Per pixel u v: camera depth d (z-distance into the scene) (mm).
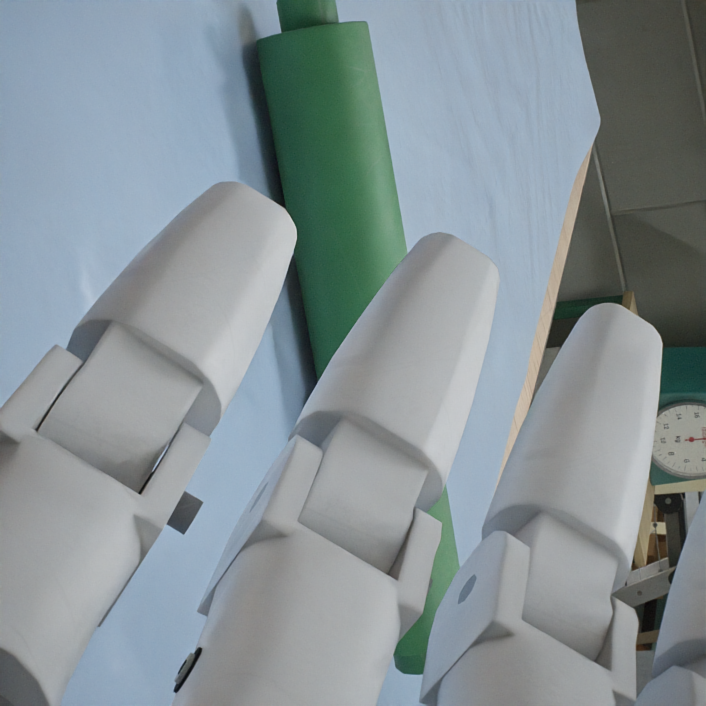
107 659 184
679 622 114
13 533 78
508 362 415
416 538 101
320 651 84
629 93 2109
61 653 74
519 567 105
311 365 268
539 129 495
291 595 87
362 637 88
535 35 503
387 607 92
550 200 501
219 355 101
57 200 187
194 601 213
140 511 86
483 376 387
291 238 115
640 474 119
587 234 2285
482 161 408
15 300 175
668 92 2089
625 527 114
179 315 101
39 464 84
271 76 249
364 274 251
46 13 188
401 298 118
